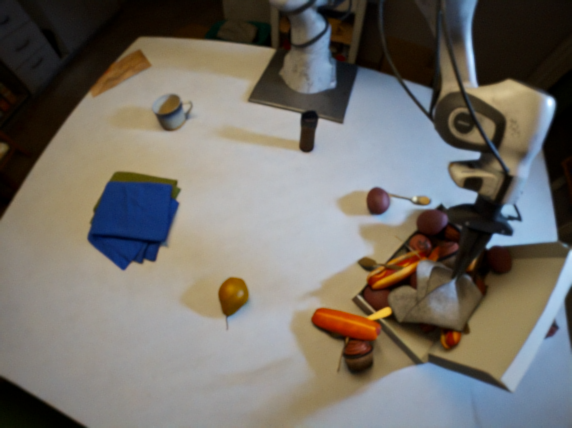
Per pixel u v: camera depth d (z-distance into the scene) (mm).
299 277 691
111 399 564
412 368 594
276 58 1002
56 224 753
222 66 1010
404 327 634
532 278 503
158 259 711
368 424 546
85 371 588
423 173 808
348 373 597
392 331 590
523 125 331
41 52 2136
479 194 439
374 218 751
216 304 666
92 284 682
